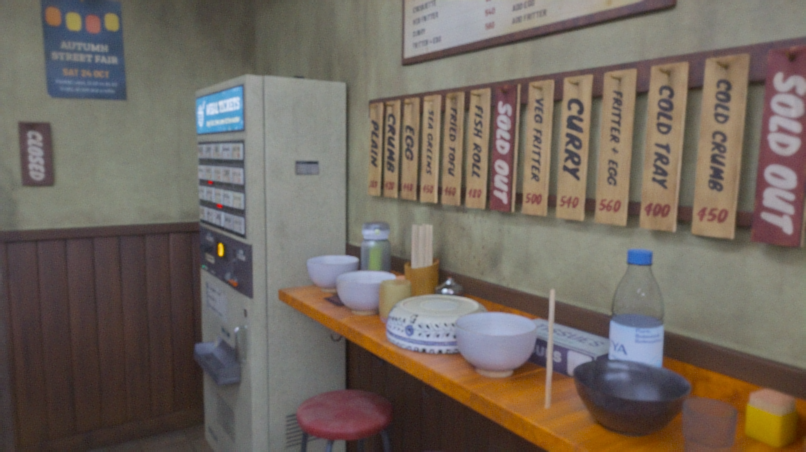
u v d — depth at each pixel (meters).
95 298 2.608
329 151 2.074
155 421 2.793
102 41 2.519
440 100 1.631
